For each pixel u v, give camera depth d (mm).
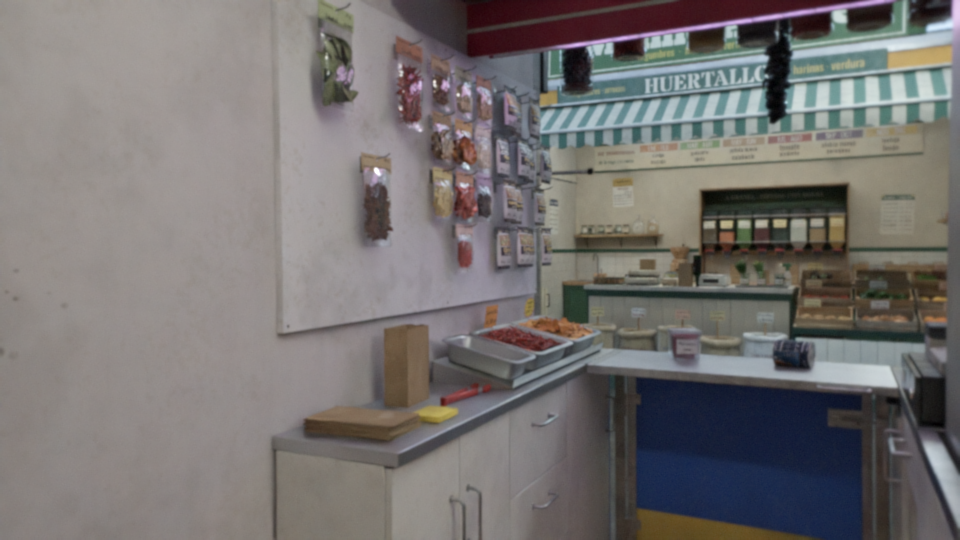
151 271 1299
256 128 1527
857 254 7993
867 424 2411
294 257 1606
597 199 9271
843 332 5783
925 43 5447
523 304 2833
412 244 2050
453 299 2272
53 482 1146
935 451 1446
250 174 1513
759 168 8409
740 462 2614
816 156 8135
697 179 8717
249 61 1509
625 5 2149
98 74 1207
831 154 8069
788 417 2539
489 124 2498
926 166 7697
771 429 2565
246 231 1503
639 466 2776
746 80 5988
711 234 8388
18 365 1095
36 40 1117
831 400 2479
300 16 1621
